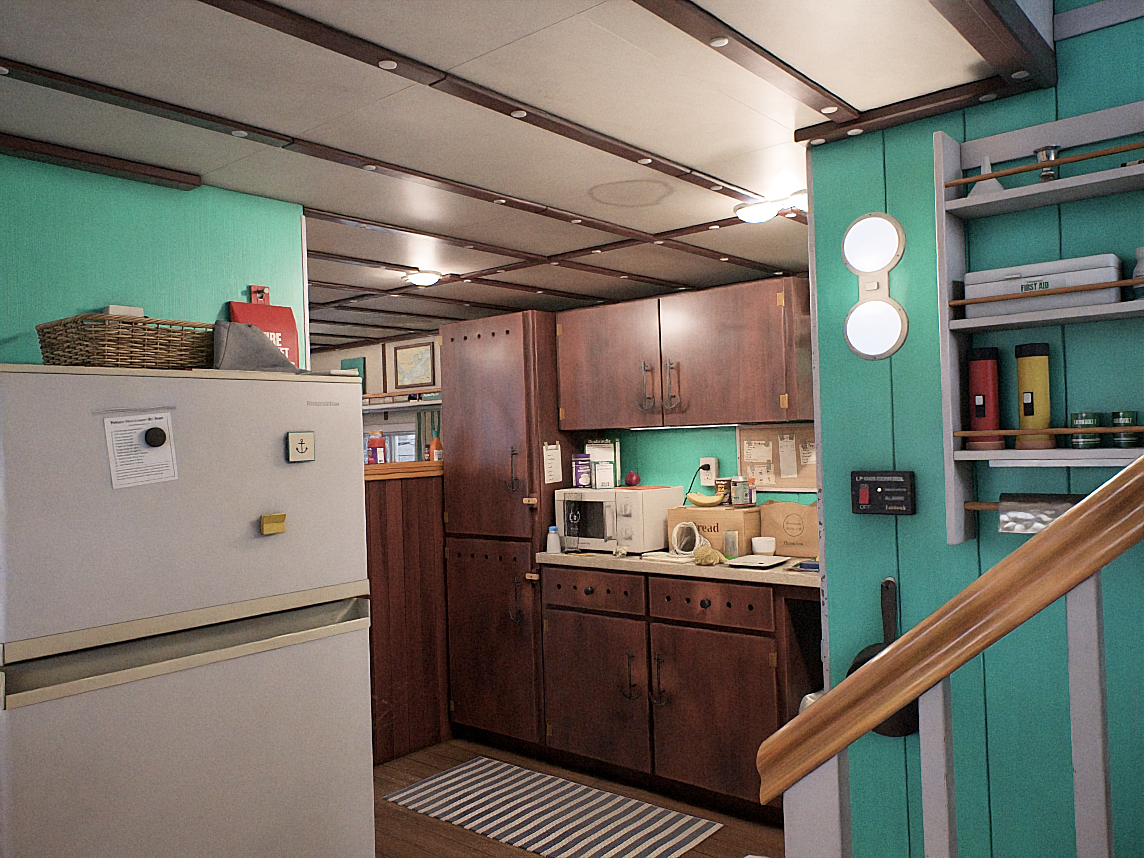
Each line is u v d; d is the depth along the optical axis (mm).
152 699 1342
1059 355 1561
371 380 5254
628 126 1755
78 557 1269
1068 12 1540
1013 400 1609
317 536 1568
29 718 1217
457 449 4064
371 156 1887
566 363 3830
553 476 3851
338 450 1607
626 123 1738
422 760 3877
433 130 1742
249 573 1467
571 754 3769
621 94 1590
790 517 3400
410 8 1253
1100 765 838
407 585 3979
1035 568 862
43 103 1555
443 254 2891
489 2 1243
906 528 1736
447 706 4139
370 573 3827
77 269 1837
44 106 1569
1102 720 837
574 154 1916
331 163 1925
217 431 1432
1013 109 1603
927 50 1453
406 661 3963
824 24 1346
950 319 1580
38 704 1226
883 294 1747
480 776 3659
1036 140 1566
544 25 1317
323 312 4062
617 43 1385
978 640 896
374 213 2351
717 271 3356
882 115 1694
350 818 1604
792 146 1914
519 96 1584
